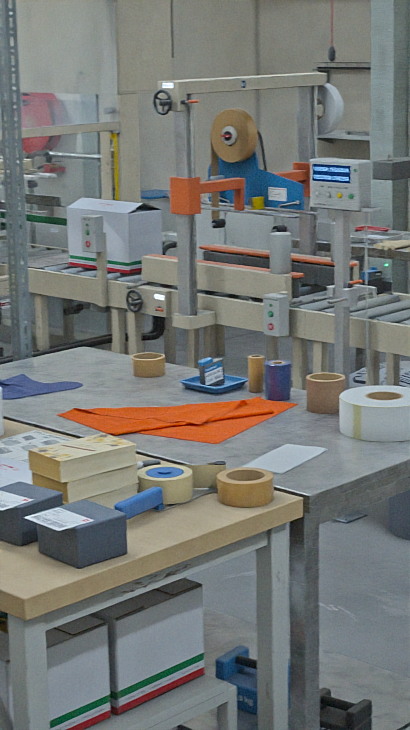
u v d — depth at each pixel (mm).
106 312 6761
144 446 3302
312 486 2996
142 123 10881
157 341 8499
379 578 4832
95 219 6114
